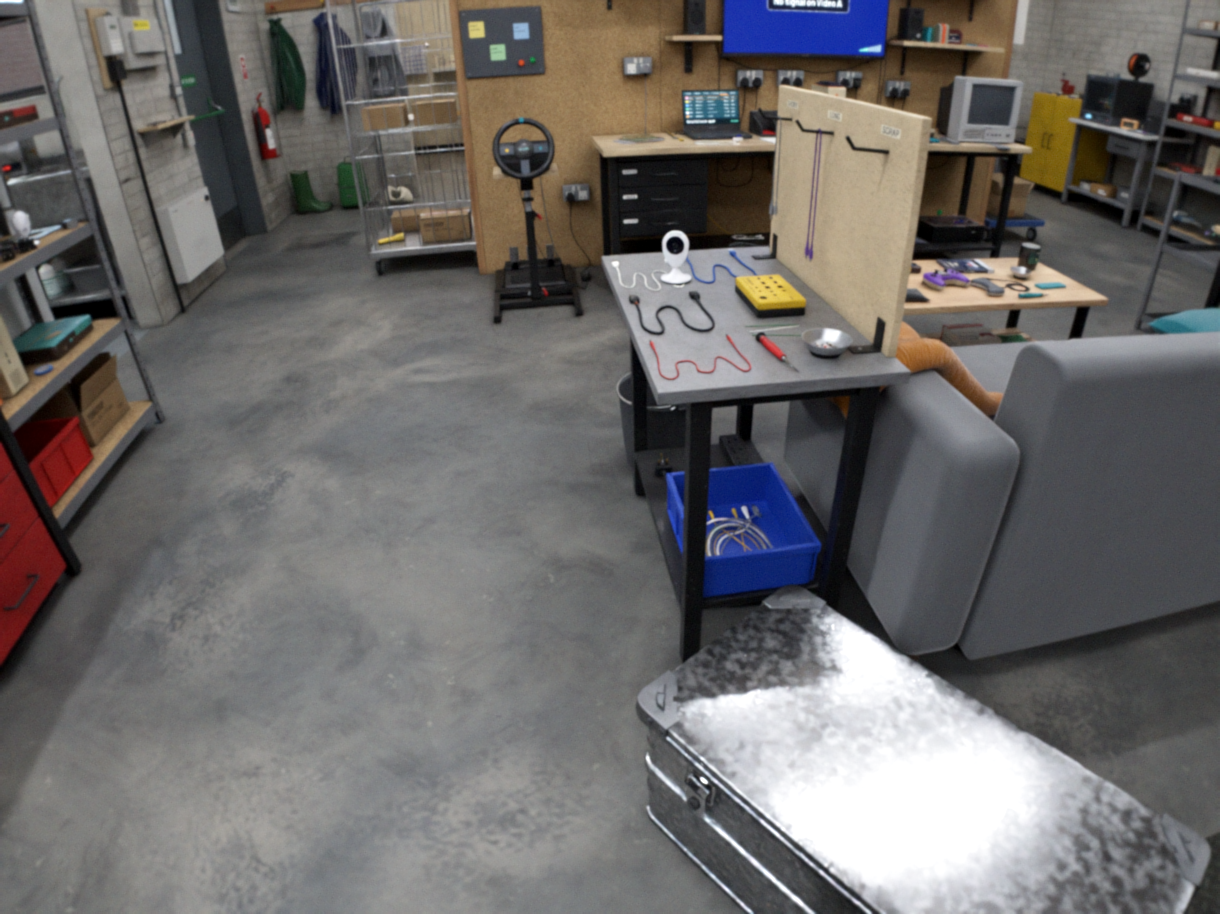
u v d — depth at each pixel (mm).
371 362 3087
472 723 1474
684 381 1189
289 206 5901
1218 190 2421
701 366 1237
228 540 2023
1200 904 1017
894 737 1020
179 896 1117
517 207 3919
